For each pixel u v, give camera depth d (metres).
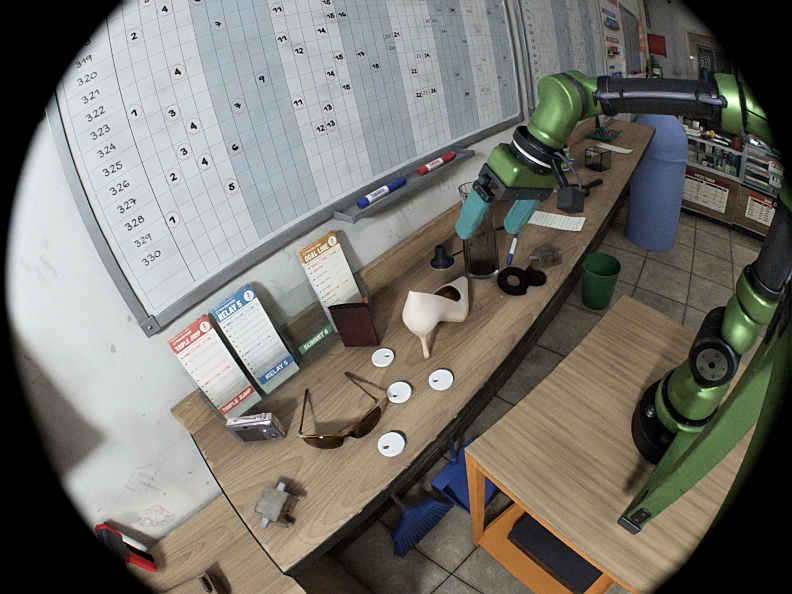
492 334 0.654
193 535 0.543
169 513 0.551
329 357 0.682
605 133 1.522
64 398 0.357
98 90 0.287
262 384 0.599
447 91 0.784
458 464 1.311
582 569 0.713
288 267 0.653
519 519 1.007
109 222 0.372
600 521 0.385
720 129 2.770
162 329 0.494
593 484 0.441
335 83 0.573
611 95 0.276
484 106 0.905
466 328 0.680
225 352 0.563
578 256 0.792
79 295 0.366
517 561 0.874
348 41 0.554
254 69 0.457
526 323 0.658
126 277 0.414
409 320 0.567
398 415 0.550
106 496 0.424
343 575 0.896
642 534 0.338
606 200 0.994
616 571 0.306
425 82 0.725
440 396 0.566
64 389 0.357
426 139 0.787
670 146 1.760
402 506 1.027
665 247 2.211
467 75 0.816
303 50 0.502
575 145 1.468
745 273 0.270
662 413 0.414
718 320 0.333
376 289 0.819
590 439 0.508
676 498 0.229
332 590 0.620
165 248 0.453
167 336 0.504
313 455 0.509
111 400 0.434
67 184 0.299
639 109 0.272
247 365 0.595
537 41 1.019
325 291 0.688
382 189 0.691
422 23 0.654
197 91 0.406
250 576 0.473
